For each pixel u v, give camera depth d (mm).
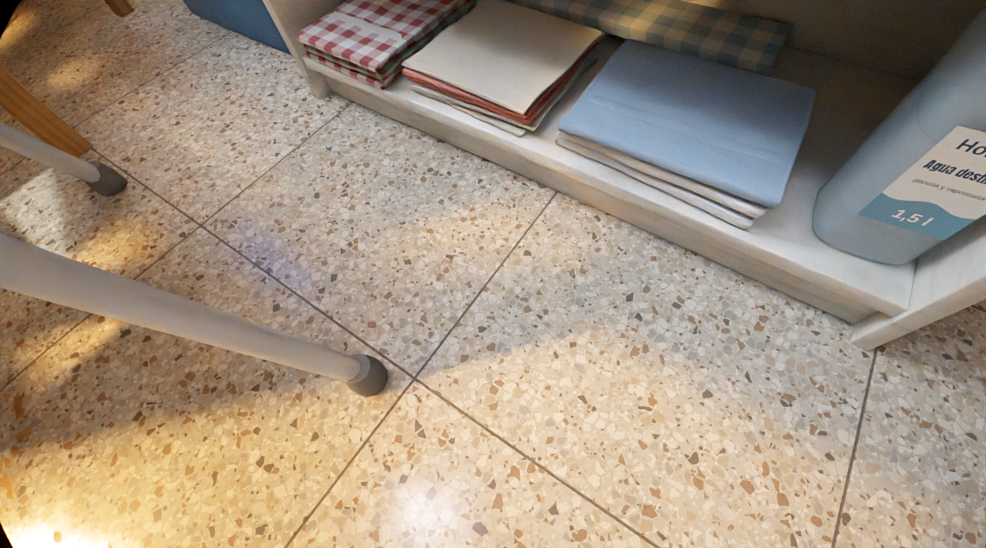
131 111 685
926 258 365
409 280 482
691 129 412
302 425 402
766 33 515
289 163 597
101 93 718
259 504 367
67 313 484
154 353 451
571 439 382
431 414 401
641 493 356
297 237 524
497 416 397
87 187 595
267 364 437
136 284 236
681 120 421
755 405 389
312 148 611
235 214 551
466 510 357
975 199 291
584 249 491
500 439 386
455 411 401
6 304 495
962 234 335
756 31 519
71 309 486
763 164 383
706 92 441
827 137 463
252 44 774
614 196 485
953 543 325
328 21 571
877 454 361
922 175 295
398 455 383
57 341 466
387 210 539
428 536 348
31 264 196
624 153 415
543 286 468
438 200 543
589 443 380
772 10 537
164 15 854
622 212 499
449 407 404
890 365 401
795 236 396
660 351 421
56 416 420
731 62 495
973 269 303
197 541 355
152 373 438
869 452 363
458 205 537
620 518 347
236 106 676
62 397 430
